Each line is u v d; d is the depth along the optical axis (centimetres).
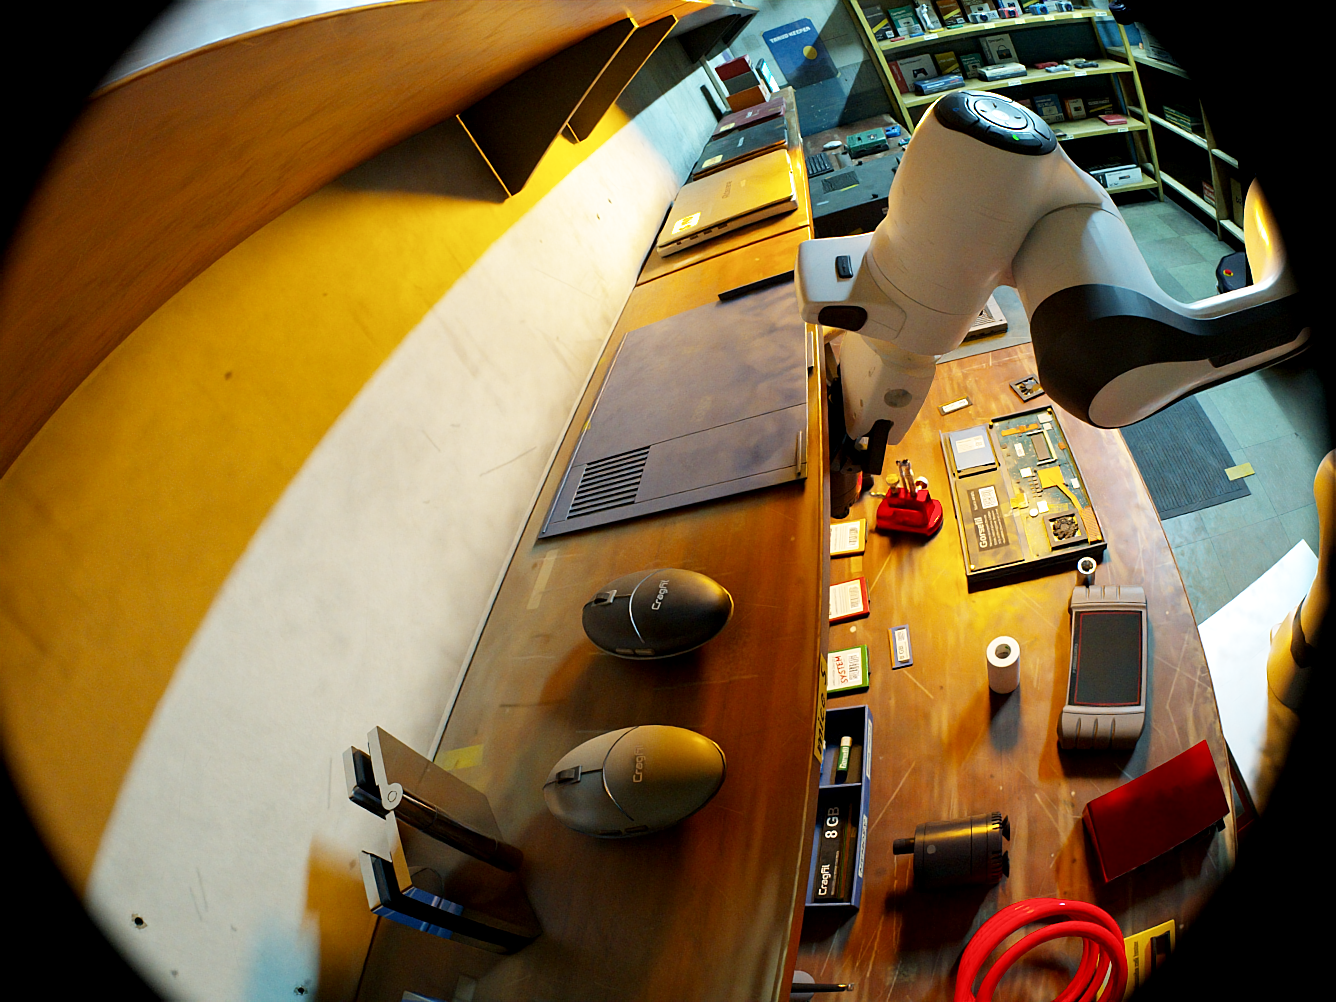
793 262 68.1
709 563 41.2
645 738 29.9
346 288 42.1
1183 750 47.6
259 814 27.7
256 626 31.4
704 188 102.0
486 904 25.0
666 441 53.2
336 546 38.1
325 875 30.0
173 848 21.9
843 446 52.1
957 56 244.3
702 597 35.3
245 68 9.2
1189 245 195.2
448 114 50.1
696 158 139.1
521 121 56.5
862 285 36.8
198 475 29.6
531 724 38.5
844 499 61.2
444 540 47.3
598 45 49.1
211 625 28.7
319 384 39.0
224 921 22.6
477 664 45.3
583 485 54.9
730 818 27.8
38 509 19.7
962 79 231.7
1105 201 26.5
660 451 52.6
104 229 10.3
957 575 84.7
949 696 72.7
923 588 86.5
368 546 40.6
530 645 44.0
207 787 25.3
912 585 87.9
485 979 25.8
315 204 39.7
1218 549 117.5
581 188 80.3
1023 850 52.9
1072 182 25.3
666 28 66.4
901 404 43.5
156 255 17.4
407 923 22.4
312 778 31.8
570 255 73.8
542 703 39.4
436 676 43.4
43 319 10.7
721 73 165.1
